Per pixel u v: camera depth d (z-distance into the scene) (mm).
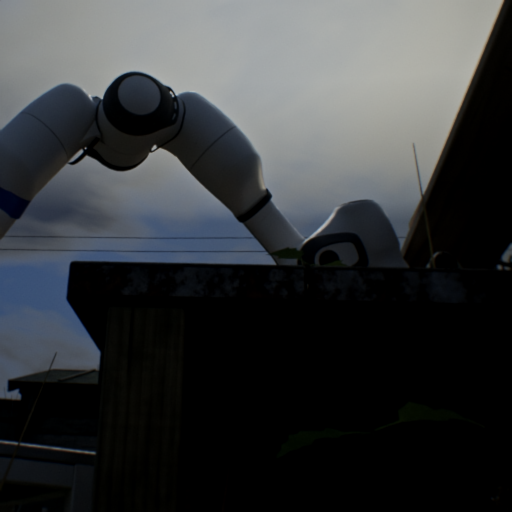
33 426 7057
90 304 728
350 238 1397
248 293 708
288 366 751
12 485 1331
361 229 1412
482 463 1380
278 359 754
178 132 1422
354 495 1437
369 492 1437
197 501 1460
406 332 748
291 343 759
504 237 1522
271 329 764
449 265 1163
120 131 1385
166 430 675
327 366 747
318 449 1350
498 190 1355
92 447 6993
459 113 1175
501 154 1248
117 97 1359
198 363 760
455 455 1324
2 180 1356
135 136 1389
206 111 1439
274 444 1331
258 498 1451
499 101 1119
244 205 1489
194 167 1444
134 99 1354
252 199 1492
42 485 1078
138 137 1392
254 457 1467
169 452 668
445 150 1263
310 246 1401
